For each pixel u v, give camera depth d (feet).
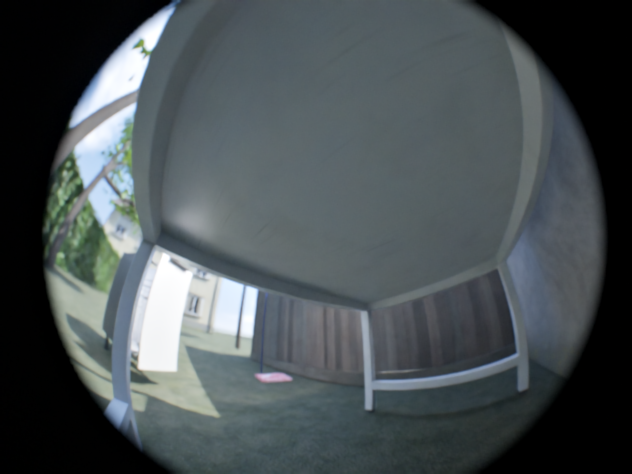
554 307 0.643
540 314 1.009
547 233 0.847
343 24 0.229
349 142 0.660
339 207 1.009
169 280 2.351
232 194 0.883
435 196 0.905
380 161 0.737
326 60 0.360
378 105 0.506
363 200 0.960
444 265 1.857
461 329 2.892
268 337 7.926
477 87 0.310
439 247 1.448
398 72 0.373
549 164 0.493
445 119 0.499
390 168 0.767
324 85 0.447
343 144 0.669
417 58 0.303
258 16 0.169
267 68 0.368
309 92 0.470
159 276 2.101
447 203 0.947
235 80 0.382
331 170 0.789
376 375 3.741
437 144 0.616
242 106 0.484
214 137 0.575
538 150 0.305
